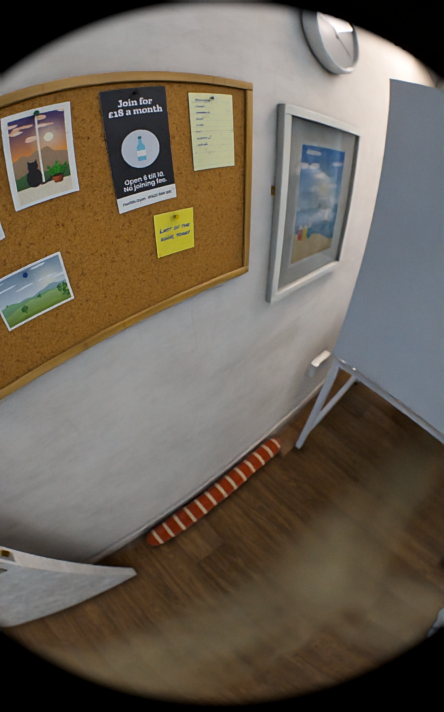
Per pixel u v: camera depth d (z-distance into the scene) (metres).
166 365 0.614
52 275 0.321
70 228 0.303
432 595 0.695
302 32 0.255
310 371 1.369
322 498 1.273
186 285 0.508
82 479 0.621
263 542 1.125
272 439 1.494
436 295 0.537
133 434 0.670
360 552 1.015
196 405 0.802
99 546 0.946
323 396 1.120
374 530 1.090
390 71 0.455
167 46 0.200
